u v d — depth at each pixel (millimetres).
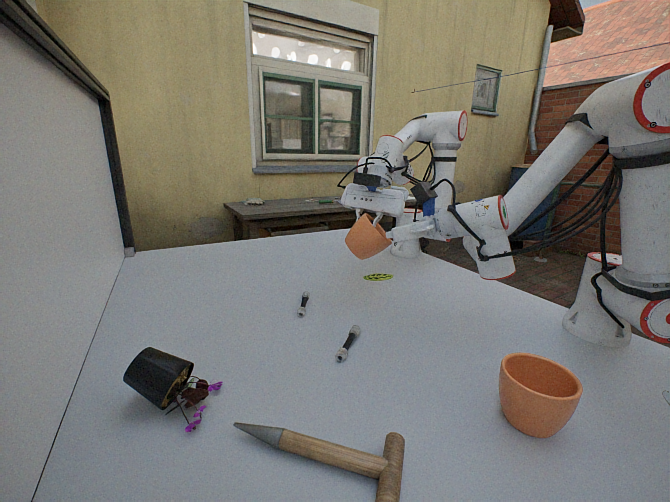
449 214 724
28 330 464
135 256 1397
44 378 492
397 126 3058
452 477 448
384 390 617
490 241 686
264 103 2399
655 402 587
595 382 642
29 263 496
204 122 2191
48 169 627
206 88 2144
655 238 587
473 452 487
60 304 599
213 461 467
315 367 681
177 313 903
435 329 838
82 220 818
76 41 1749
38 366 479
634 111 525
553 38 4005
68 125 799
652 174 560
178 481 436
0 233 423
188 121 2139
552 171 715
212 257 1398
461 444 500
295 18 2368
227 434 513
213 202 2361
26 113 554
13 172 481
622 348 759
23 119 539
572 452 486
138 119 1993
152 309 923
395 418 550
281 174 2579
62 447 482
